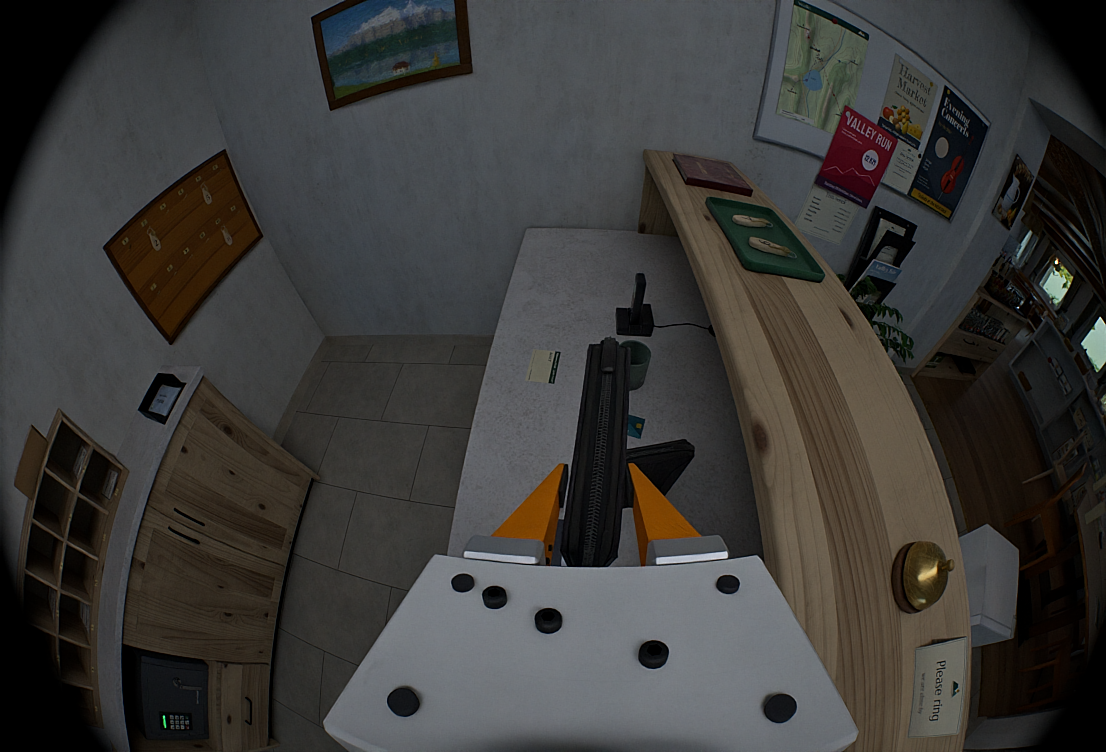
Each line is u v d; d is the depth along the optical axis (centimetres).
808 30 51.3
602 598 7.0
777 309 47.2
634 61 76.8
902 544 23.8
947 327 136.2
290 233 126.3
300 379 168.1
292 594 101.7
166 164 47.7
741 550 56.8
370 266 147.9
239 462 86.2
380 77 75.8
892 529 25.2
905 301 135.5
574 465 16.9
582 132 99.7
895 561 22.5
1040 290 226.6
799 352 41.6
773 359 40.7
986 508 103.8
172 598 39.5
